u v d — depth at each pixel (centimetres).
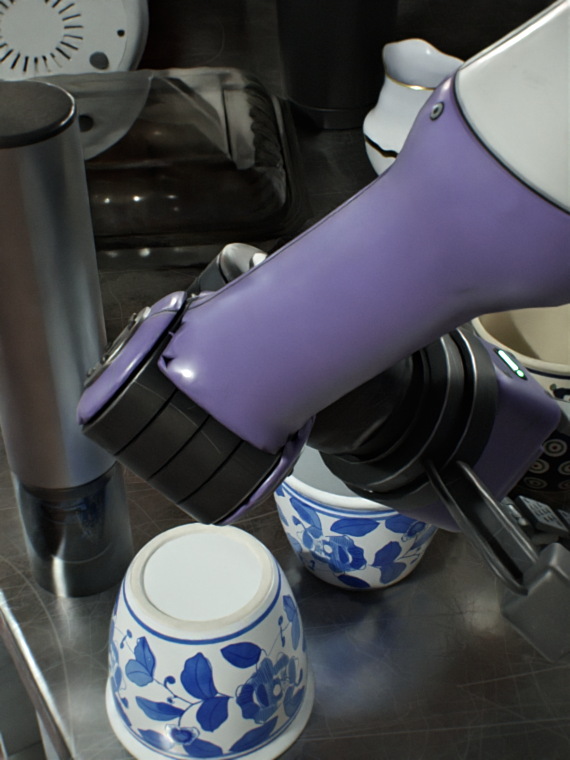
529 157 22.8
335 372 28.3
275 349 28.3
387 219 25.9
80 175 44.7
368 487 40.9
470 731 50.0
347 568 53.9
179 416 30.5
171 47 107.0
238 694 46.3
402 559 53.9
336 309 27.1
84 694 51.8
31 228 43.9
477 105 23.6
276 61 104.2
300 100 92.8
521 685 51.8
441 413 39.2
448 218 24.2
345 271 26.7
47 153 42.6
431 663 52.8
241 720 46.9
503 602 36.6
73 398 49.2
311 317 27.5
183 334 30.2
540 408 42.1
